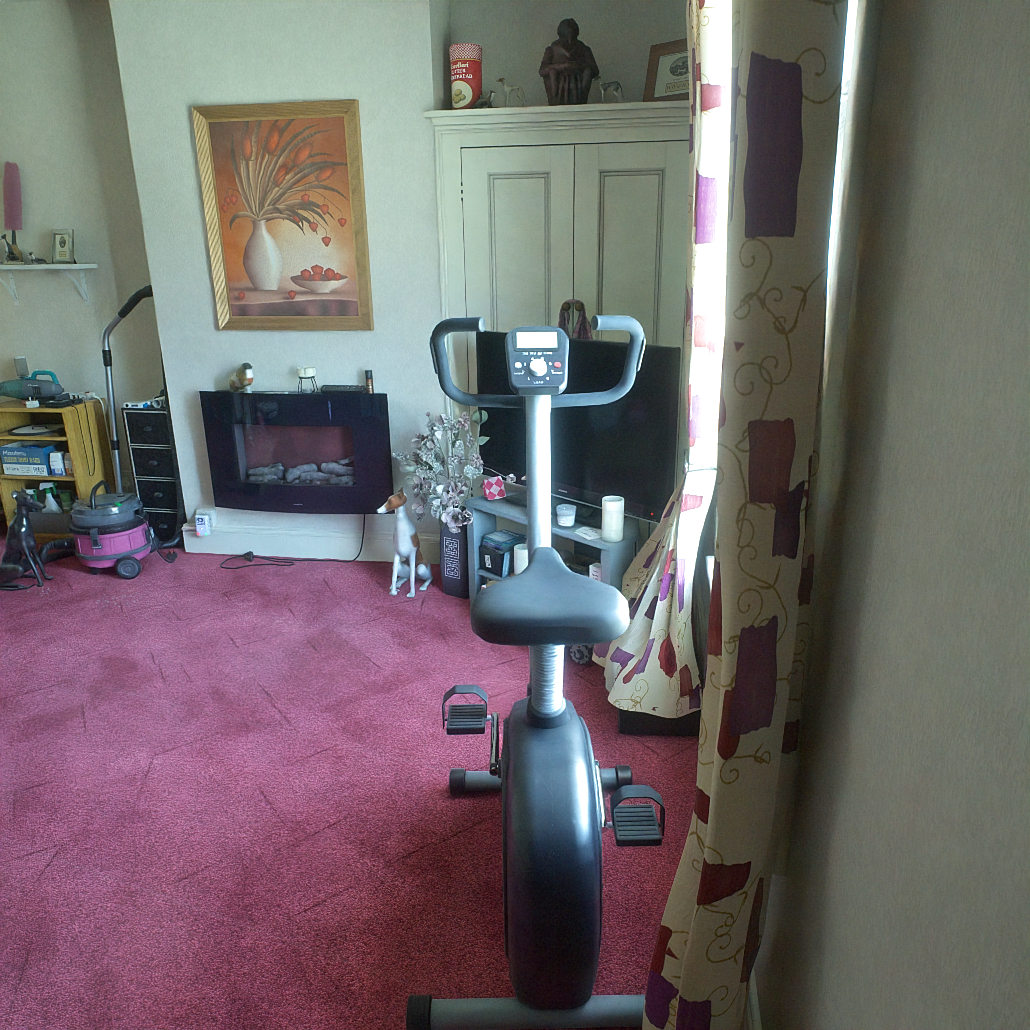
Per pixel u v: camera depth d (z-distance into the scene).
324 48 3.346
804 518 0.922
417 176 3.446
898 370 0.779
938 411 0.667
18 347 4.385
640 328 1.905
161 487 4.171
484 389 3.394
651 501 2.876
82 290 4.190
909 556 0.727
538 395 1.937
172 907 1.906
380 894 1.938
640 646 2.541
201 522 4.040
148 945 1.802
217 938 1.818
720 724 0.959
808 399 0.879
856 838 0.865
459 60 3.349
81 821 2.201
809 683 1.133
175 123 3.536
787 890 1.236
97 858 2.065
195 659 3.081
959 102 0.646
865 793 0.837
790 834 1.220
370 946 1.792
